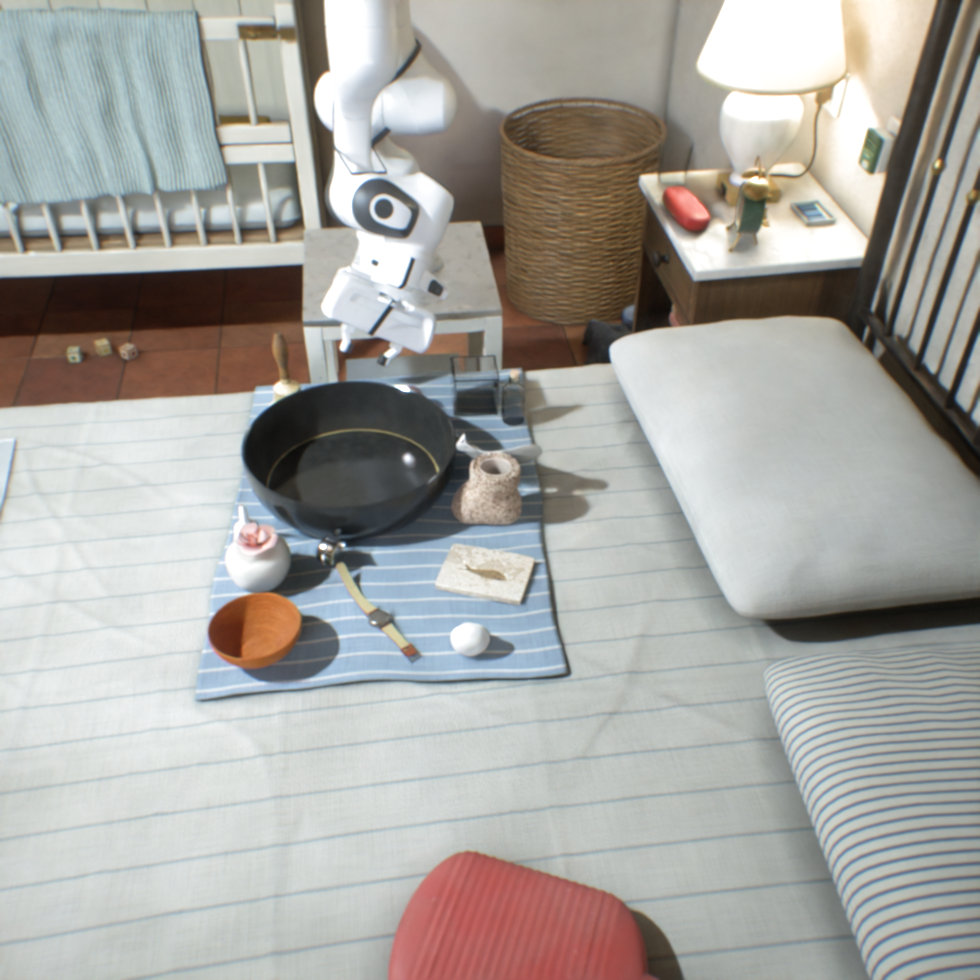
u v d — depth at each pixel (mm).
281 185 2821
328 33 1676
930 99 1836
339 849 1248
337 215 1846
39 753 1355
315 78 3191
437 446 1774
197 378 3016
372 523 1585
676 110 3285
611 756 1343
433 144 3359
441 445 1764
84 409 1909
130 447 1827
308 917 1188
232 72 3119
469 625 1435
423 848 1248
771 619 1524
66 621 1522
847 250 2108
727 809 1289
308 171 2655
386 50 1670
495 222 3552
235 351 3124
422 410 1789
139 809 1292
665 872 1228
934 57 1791
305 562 1601
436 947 1108
